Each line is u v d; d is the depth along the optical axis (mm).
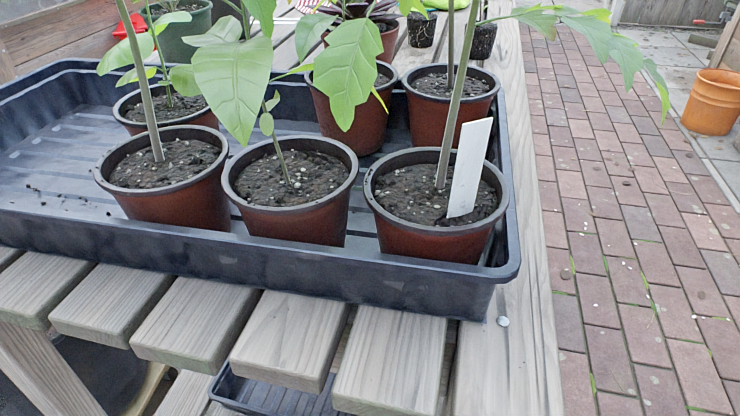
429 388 247
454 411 237
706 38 3067
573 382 1088
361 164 430
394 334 276
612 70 2750
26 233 324
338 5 523
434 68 435
